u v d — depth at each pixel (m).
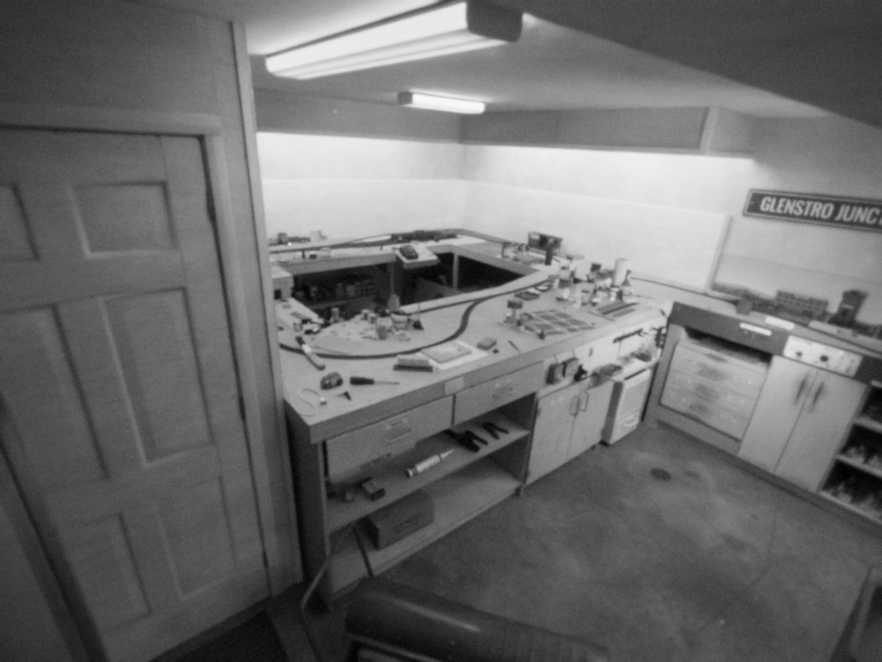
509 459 2.852
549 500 2.840
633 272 4.060
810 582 2.375
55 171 1.172
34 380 1.299
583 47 1.378
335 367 2.072
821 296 3.097
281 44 1.578
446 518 2.500
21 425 1.316
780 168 3.126
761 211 3.250
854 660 1.203
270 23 1.293
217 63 1.306
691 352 3.278
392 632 1.582
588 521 2.694
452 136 4.313
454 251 4.816
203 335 1.546
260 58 1.885
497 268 5.431
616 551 2.500
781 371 2.864
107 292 1.333
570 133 3.446
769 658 1.999
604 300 3.235
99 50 1.144
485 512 2.719
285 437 1.885
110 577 1.637
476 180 5.409
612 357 2.977
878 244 2.828
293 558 2.157
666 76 1.788
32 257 1.210
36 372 1.295
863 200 2.823
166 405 1.553
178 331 1.496
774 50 0.333
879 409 2.770
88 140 1.191
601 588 2.282
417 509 2.349
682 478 3.100
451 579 2.286
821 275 3.072
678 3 0.244
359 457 1.835
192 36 1.250
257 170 1.465
